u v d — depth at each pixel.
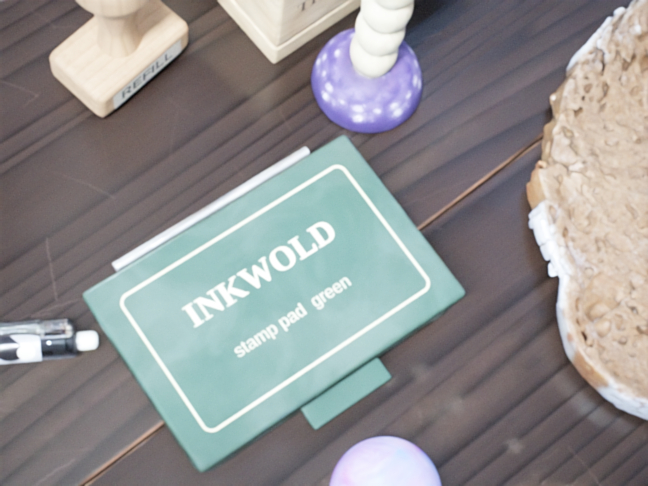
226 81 0.496
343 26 0.510
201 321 0.441
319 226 0.458
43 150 0.479
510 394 0.460
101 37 0.470
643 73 0.501
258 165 0.484
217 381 0.433
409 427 0.452
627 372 0.449
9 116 0.483
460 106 0.502
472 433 0.453
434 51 0.510
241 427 0.428
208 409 0.429
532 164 0.495
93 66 0.473
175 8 0.506
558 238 0.465
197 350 0.437
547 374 0.464
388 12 0.440
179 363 0.434
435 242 0.479
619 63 0.500
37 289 0.458
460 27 0.515
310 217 0.459
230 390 0.432
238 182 0.481
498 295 0.473
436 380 0.459
